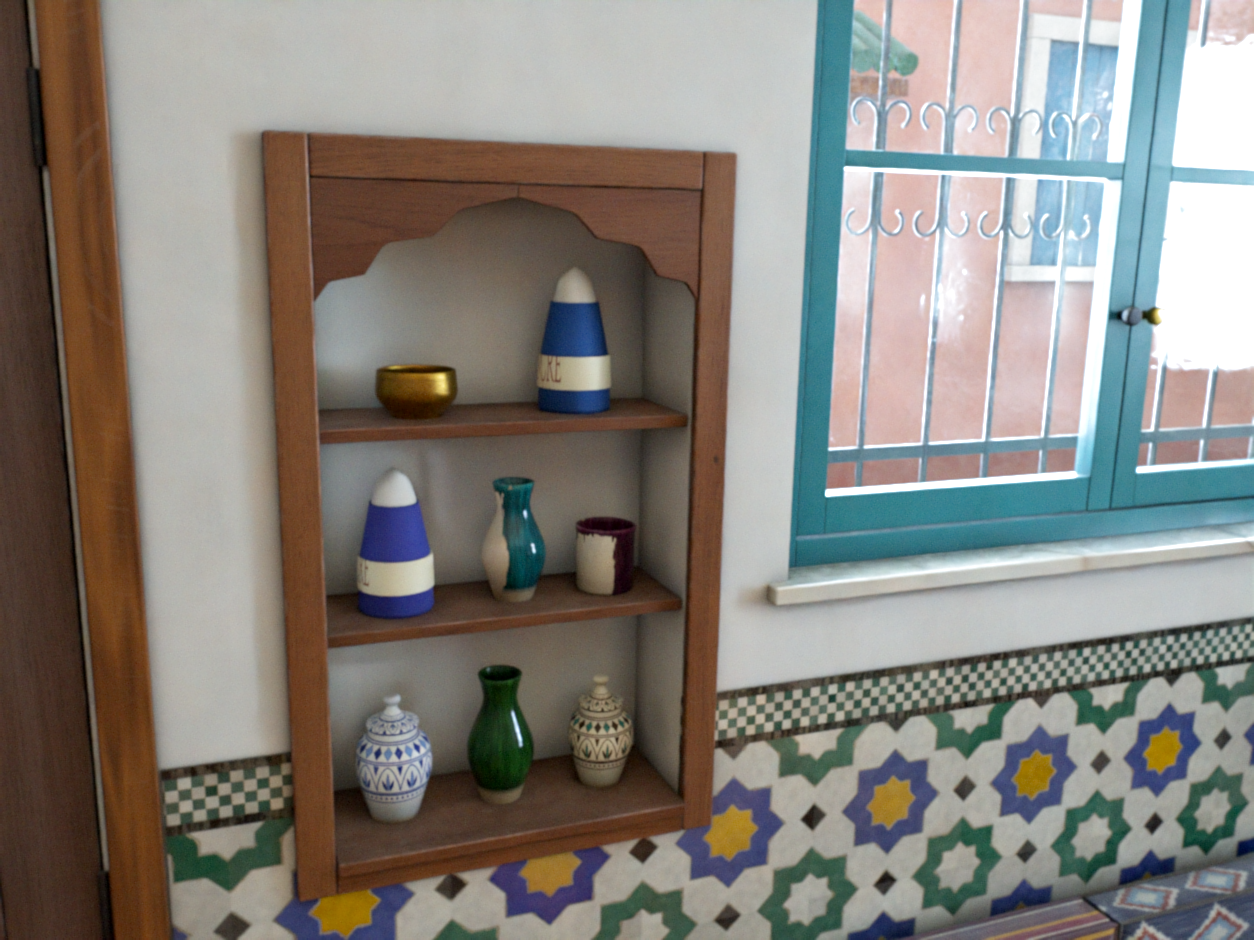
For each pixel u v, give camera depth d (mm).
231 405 1197
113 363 1134
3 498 1138
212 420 1193
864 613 1551
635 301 1508
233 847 1293
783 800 1563
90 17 1066
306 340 1195
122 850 1237
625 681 1621
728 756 1515
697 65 1305
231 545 1226
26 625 1170
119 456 1154
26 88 1073
